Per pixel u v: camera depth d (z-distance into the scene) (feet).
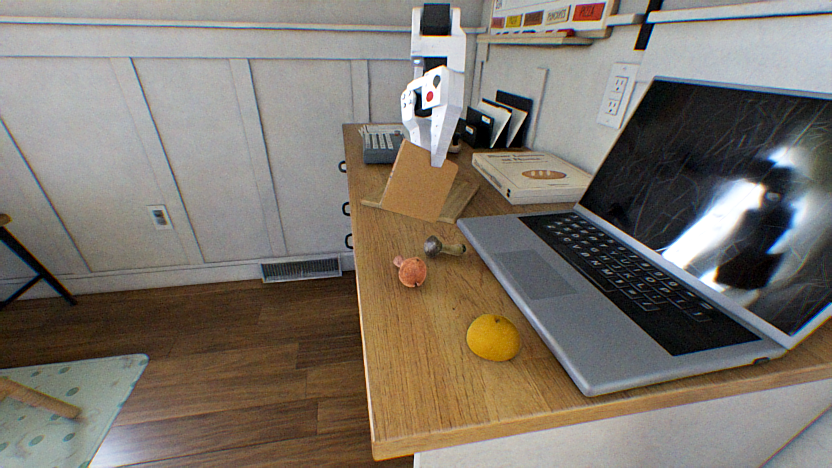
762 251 1.150
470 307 1.281
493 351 1.049
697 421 1.132
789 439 1.392
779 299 1.091
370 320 1.213
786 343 1.061
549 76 2.877
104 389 3.670
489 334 1.052
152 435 3.257
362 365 3.999
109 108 3.911
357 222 1.870
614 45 2.184
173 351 4.136
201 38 3.696
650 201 1.538
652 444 1.168
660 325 1.138
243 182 4.623
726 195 1.273
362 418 3.435
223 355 4.095
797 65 1.301
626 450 1.155
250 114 4.173
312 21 3.820
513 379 1.008
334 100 4.286
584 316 1.172
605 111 2.272
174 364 3.971
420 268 1.360
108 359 4.013
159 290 5.135
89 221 4.535
